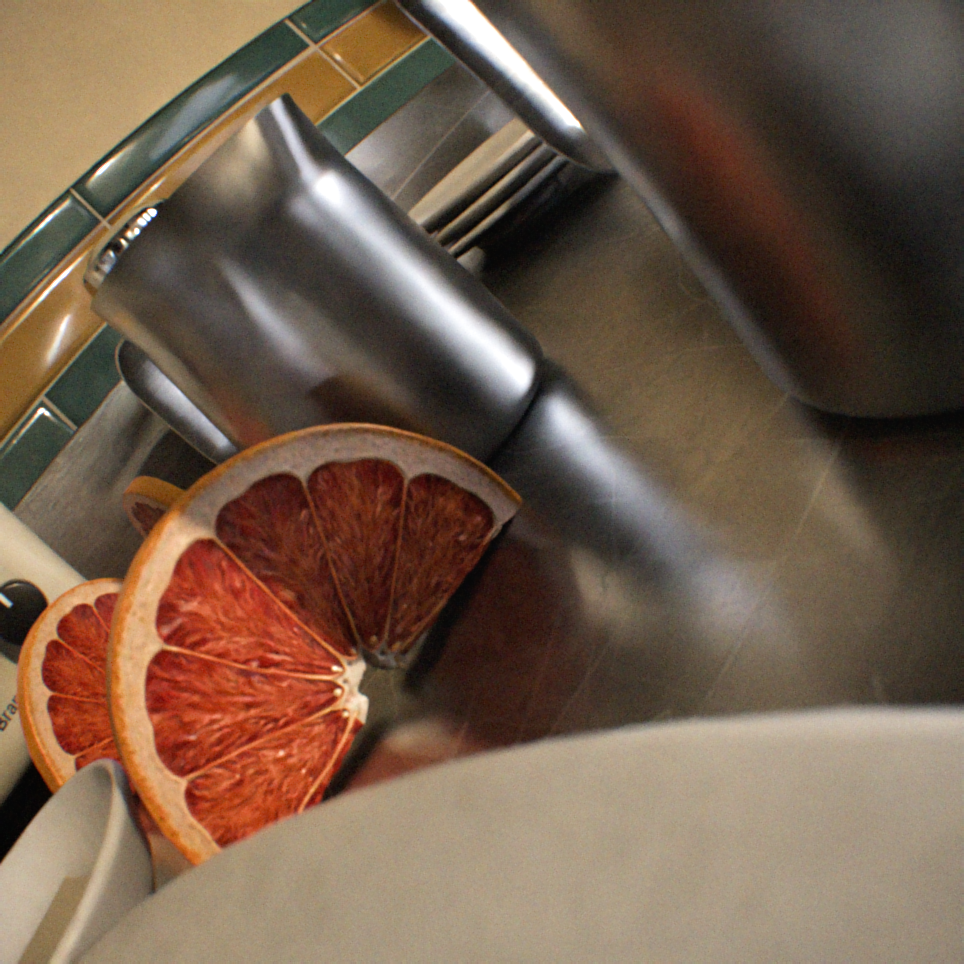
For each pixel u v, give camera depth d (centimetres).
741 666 9.0
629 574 12.1
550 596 13.3
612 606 11.8
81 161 42.1
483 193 35.3
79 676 21.8
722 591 10.2
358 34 51.9
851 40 6.1
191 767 12.3
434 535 15.4
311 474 14.1
